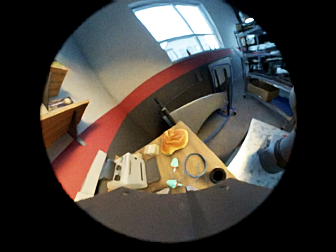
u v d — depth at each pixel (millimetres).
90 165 150
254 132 191
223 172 88
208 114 654
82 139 184
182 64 960
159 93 1074
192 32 715
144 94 999
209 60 1043
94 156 207
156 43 665
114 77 707
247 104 830
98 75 568
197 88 814
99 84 579
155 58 795
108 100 676
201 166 168
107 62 547
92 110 361
